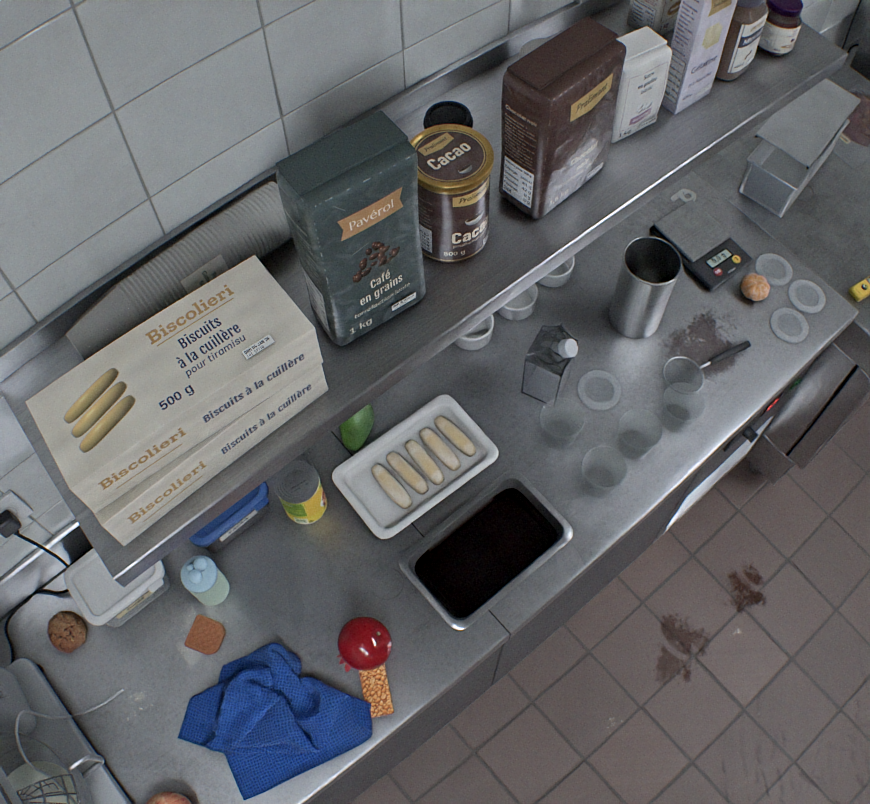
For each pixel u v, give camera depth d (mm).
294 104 1064
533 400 1590
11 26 702
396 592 1432
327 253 869
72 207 930
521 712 2197
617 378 1609
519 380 1609
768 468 2357
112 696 1343
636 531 1774
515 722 2184
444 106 1078
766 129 1724
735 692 2204
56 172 876
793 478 2483
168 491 914
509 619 1409
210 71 927
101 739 1314
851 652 2241
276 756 1304
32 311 999
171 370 861
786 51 1273
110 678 1362
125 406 843
